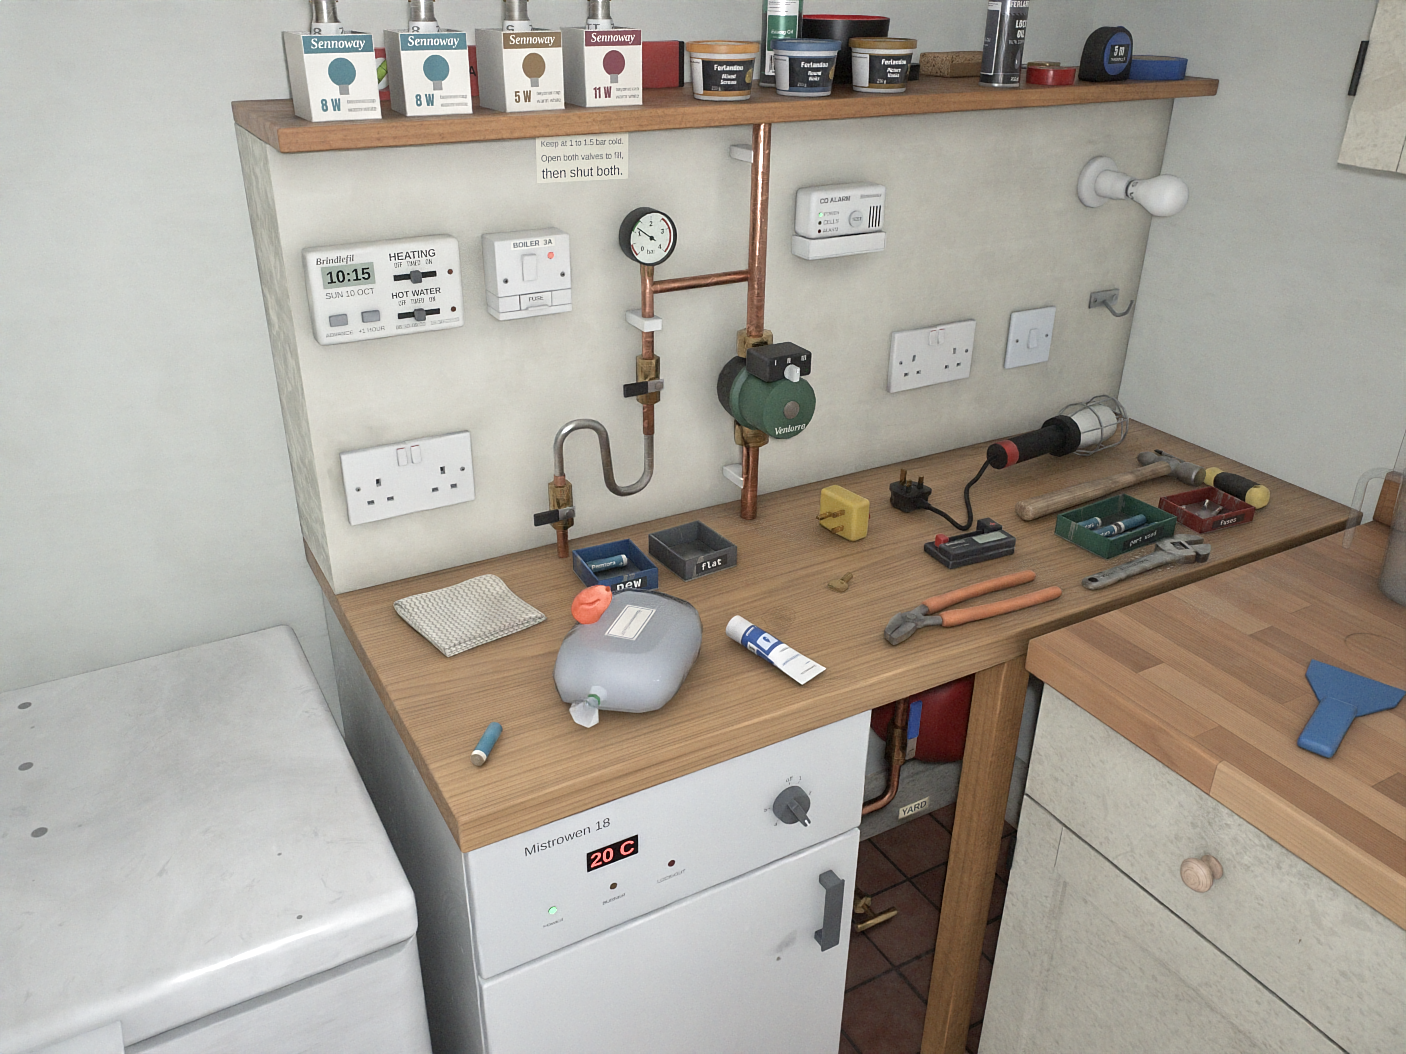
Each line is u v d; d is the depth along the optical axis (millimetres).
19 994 878
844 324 1509
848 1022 1875
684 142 1288
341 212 1132
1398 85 1077
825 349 1509
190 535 1366
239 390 1327
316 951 950
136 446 1295
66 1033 862
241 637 1343
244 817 1062
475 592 1283
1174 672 1174
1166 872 1153
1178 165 1665
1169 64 1539
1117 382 1837
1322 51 1448
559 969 1118
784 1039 1365
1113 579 1336
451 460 1291
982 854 1420
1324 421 1552
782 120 1260
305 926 945
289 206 1106
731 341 1429
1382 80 1088
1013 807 2291
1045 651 1210
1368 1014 981
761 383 1341
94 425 1264
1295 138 1503
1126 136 1628
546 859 1049
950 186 1504
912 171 1464
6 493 1247
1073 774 1243
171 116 1181
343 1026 1003
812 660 1186
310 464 1251
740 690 1136
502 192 1206
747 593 1311
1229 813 1067
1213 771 1046
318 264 1112
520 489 1362
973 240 1562
